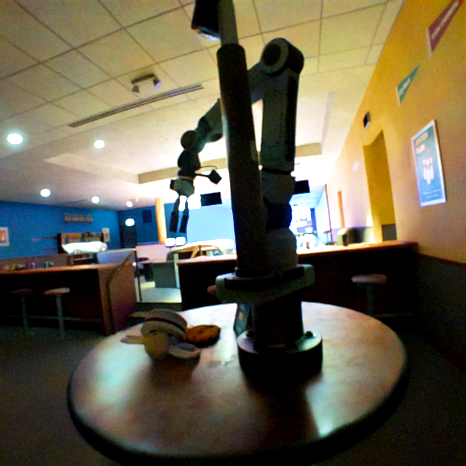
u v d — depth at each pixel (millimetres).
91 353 620
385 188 4659
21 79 2799
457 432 1431
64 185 7836
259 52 2884
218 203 10787
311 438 297
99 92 3304
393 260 2982
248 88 426
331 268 3173
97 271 3822
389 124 3135
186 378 479
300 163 8357
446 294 2163
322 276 3201
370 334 580
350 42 2774
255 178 416
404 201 2992
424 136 2262
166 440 316
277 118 465
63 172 6530
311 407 356
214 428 334
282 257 483
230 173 423
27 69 2657
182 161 616
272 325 482
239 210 414
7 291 4686
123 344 674
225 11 427
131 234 14907
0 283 4739
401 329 2946
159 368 527
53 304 4352
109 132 4598
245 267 411
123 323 4206
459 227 1888
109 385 464
